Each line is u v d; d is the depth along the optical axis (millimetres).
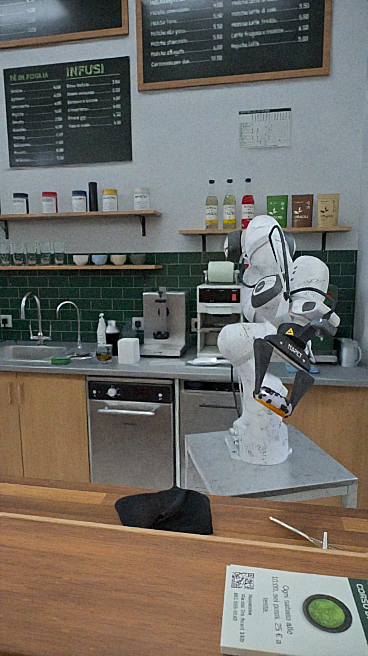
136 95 2575
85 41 2585
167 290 2718
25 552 513
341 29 2319
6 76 2694
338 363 2252
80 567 488
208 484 1121
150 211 2461
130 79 2558
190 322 2721
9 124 2737
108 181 2686
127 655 379
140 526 874
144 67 2527
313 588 437
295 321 848
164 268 2701
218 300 2301
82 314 2853
